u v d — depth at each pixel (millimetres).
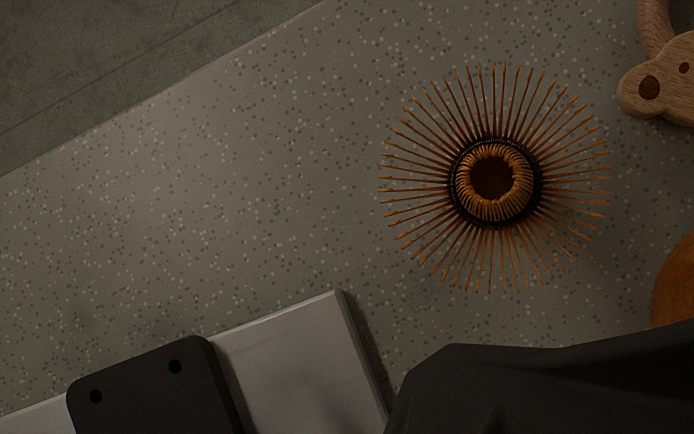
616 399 85
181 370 313
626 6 294
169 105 334
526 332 304
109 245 340
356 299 318
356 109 317
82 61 1354
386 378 316
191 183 332
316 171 321
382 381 316
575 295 300
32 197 348
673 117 277
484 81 306
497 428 96
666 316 233
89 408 322
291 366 314
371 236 316
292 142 323
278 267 325
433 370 127
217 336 321
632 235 295
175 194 334
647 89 276
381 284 316
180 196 333
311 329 312
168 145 334
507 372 108
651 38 278
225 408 309
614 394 85
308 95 321
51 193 346
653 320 242
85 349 343
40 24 1370
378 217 315
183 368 313
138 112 337
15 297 351
